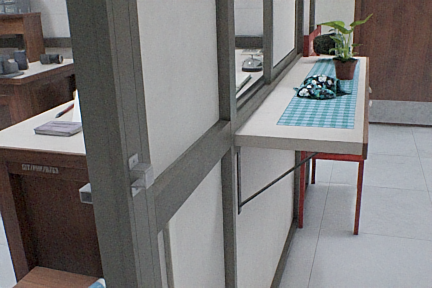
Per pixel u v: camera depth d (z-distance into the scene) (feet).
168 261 2.557
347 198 8.839
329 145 3.261
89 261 3.799
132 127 1.906
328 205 8.599
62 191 3.633
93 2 1.700
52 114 4.245
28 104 8.394
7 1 9.502
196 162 2.703
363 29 12.455
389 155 10.891
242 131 3.524
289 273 6.633
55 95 9.341
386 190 9.095
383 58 12.540
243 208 4.297
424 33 11.991
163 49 2.341
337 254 7.039
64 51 10.119
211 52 3.077
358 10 12.137
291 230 7.550
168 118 2.468
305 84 4.553
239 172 3.990
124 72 1.808
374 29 12.364
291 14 5.983
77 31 1.763
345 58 5.124
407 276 6.419
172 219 2.489
